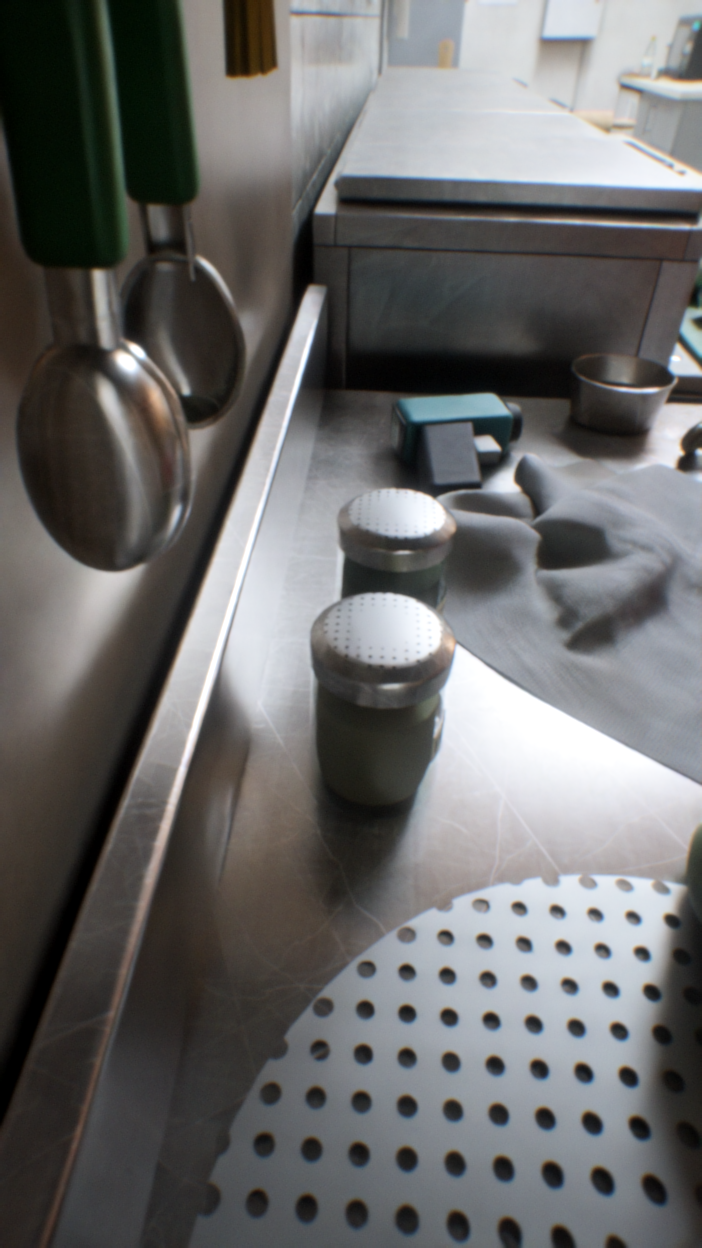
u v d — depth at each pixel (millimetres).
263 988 298
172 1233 238
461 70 2404
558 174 790
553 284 762
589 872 341
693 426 654
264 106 524
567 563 524
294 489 536
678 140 4412
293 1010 292
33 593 212
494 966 305
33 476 174
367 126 1103
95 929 211
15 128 143
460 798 372
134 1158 220
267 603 430
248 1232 236
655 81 4941
